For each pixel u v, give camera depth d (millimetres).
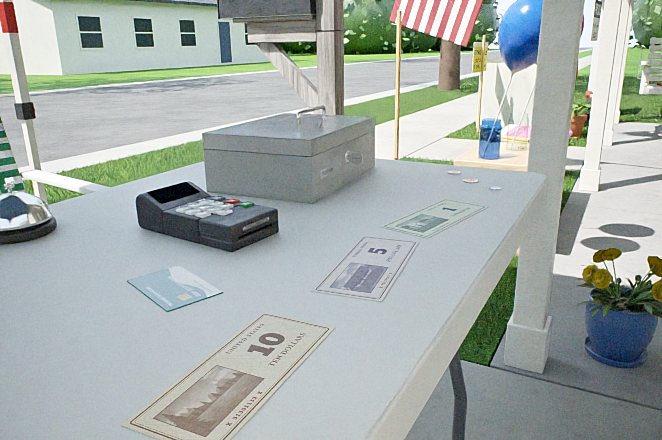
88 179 4099
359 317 443
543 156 1471
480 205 735
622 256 2501
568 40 1367
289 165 756
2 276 536
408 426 372
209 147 805
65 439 311
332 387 354
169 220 632
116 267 553
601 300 1627
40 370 378
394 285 500
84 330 431
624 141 5275
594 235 2774
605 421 1427
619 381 1592
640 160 4447
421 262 551
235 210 632
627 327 1601
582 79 13044
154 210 643
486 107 6133
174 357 391
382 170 950
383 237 624
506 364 1679
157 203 646
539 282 1571
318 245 603
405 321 435
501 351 1756
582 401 1507
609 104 4984
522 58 2090
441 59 10856
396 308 457
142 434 314
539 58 1410
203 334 421
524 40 2030
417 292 485
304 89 2447
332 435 310
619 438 1365
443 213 704
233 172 800
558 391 1552
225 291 494
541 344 1607
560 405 1492
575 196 3466
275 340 410
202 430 315
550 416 1449
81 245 616
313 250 588
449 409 1484
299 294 486
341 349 397
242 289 498
